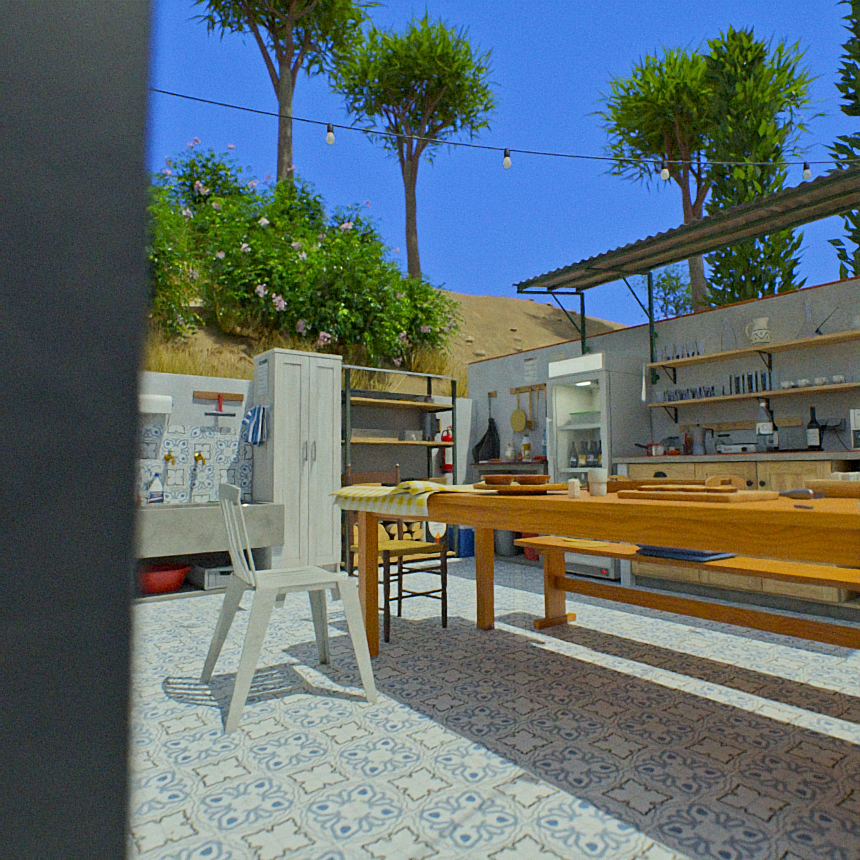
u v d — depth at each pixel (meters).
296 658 2.669
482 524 2.112
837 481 1.662
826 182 3.076
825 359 3.816
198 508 3.983
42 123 0.294
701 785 1.564
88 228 0.303
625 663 2.556
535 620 3.143
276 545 4.297
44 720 0.279
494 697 2.192
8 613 0.273
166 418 4.553
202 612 3.553
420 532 5.444
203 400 4.730
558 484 2.038
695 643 2.832
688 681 2.330
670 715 2.012
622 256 4.098
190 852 1.307
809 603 3.357
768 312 4.107
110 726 0.295
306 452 4.713
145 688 2.308
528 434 5.871
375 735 1.885
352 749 1.791
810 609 3.352
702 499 1.556
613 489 2.189
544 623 3.132
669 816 1.427
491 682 2.347
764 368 4.116
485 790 1.555
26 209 0.287
